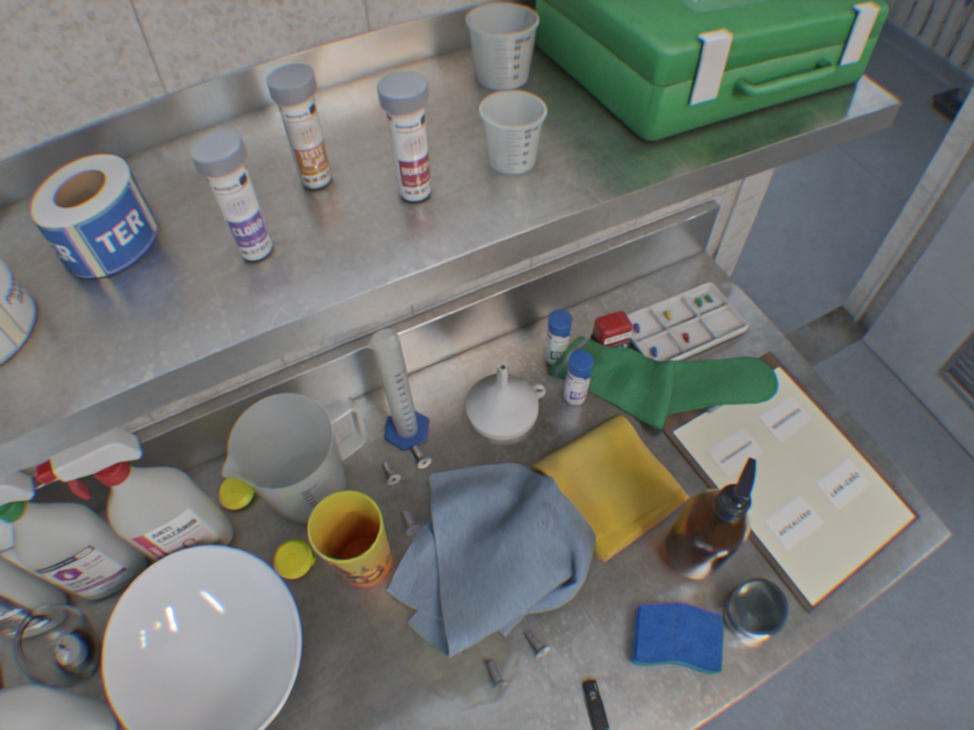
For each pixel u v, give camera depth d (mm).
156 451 773
